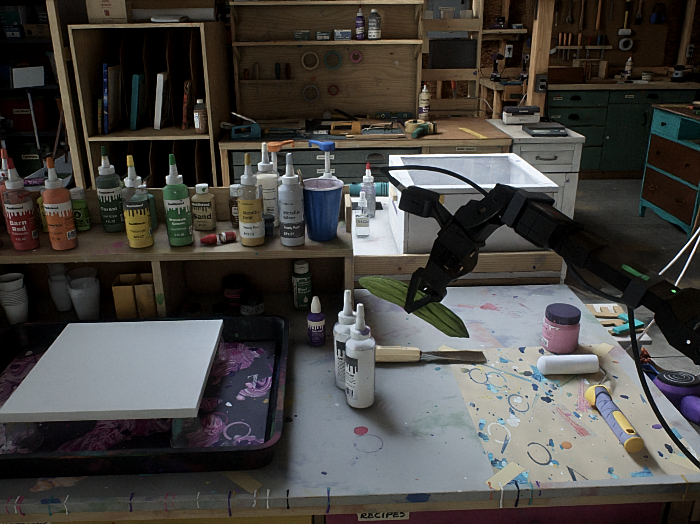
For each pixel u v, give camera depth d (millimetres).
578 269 3952
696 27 6266
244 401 1119
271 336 1338
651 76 5842
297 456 988
